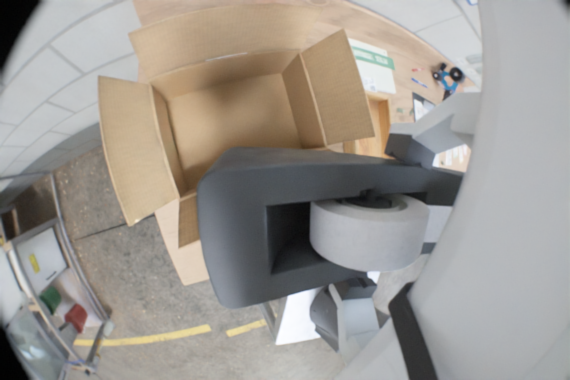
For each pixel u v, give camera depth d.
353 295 0.080
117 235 0.890
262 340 1.546
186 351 1.196
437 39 0.410
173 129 0.286
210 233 0.050
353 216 0.061
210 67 0.229
